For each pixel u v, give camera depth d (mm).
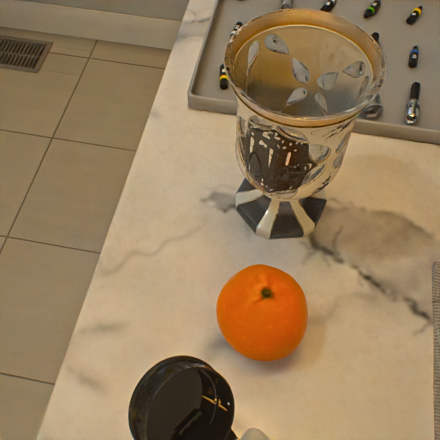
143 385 184
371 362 371
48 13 1824
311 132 311
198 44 533
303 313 350
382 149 466
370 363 371
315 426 349
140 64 1811
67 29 1863
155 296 396
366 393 360
